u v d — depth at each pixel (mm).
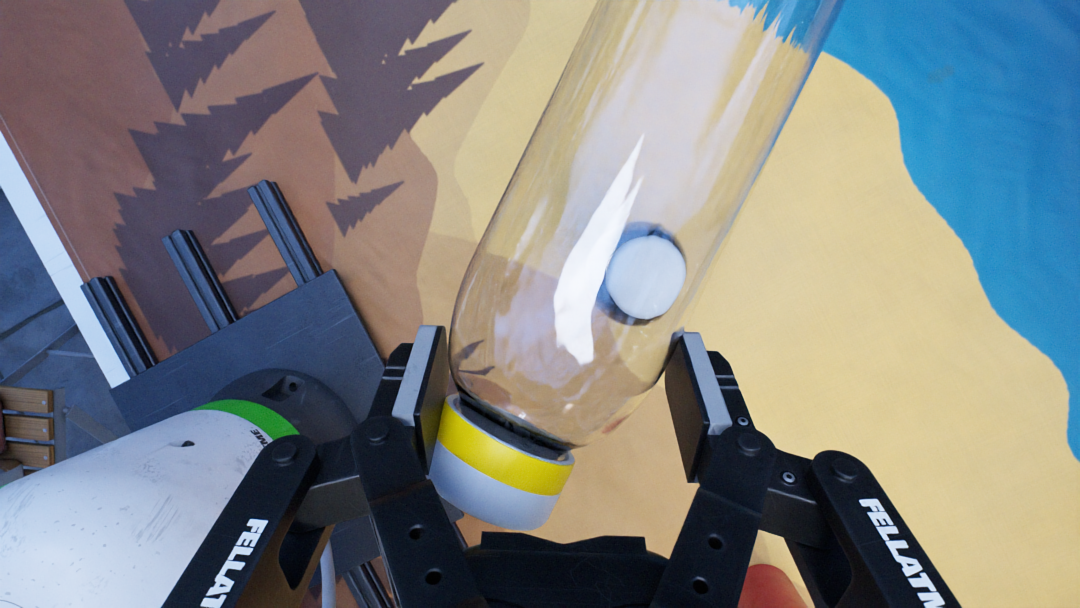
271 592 105
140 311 541
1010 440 474
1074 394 466
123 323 525
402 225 508
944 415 478
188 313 536
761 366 489
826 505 112
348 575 523
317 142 508
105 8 516
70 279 548
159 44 514
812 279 478
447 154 498
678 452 503
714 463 118
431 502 104
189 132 519
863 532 105
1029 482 476
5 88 533
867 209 468
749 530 100
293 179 514
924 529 488
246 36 506
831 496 112
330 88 503
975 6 446
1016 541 481
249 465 373
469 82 490
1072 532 476
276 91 508
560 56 481
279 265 523
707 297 488
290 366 503
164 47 514
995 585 487
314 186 513
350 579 523
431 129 497
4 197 1337
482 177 497
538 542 105
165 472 321
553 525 520
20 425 880
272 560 104
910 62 455
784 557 502
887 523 107
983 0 445
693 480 141
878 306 475
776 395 490
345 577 524
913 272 469
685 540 98
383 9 492
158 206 529
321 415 472
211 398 490
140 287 539
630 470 509
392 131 501
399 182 505
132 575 281
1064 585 481
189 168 523
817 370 484
